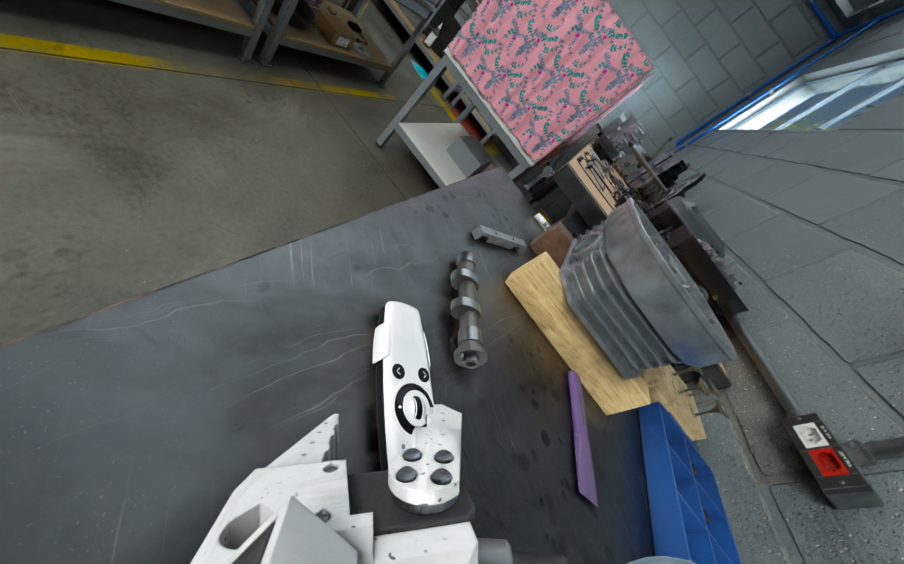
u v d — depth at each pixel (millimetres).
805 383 636
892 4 2321
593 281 388
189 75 1414
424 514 88
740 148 2094
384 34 3521
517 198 675
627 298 358
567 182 719
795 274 888
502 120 1802
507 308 408
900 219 816
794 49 2984
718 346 328
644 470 441
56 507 113
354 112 2229
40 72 1017
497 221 533
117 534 119
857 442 482
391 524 85
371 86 2628
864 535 429
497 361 336
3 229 787
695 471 516
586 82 1581
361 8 2601
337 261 257
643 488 413
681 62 3329
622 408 431
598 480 353
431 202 412
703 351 336
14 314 731
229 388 165
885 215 858
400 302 259
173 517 131
